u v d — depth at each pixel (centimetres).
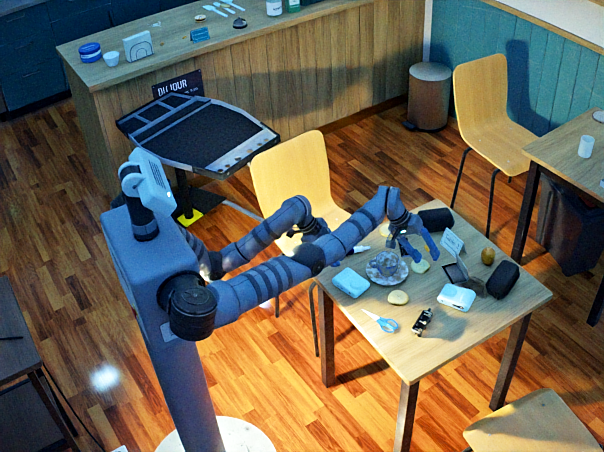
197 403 201.7
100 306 321.6
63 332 308.6
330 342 259.4
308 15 365.9
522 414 212.0
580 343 288.7
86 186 402.2
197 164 287.0
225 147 296.4
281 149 277.7
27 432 213.3
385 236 241.9
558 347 288.0
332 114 426.0
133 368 290.8
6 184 409.4
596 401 263.3
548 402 214.8
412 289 221.1
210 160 288.9
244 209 364.7
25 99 468.8
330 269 230.5
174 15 376.4
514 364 242.6
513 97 386.9
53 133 455.9
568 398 266.0
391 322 210.2
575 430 205.0
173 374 188.7
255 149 293.5
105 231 166.3
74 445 213.3
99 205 386.2
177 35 352.1
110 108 329.2
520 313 209.8
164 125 314.6
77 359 295.3
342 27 390.5
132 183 148.6
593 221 291.5
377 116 449.4
